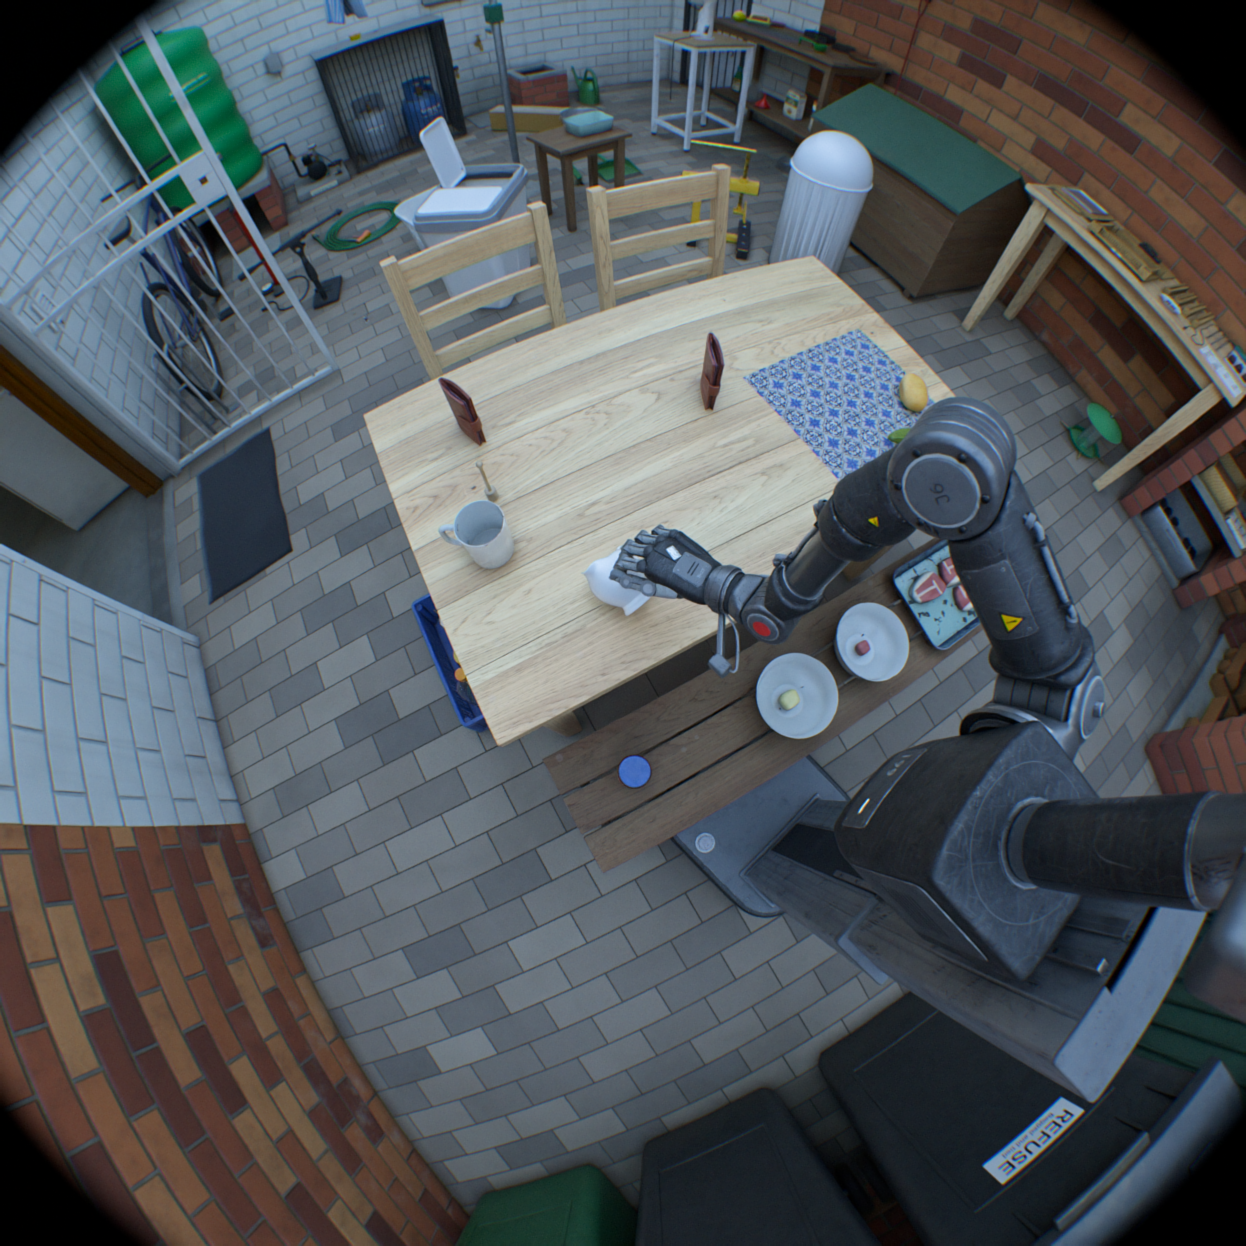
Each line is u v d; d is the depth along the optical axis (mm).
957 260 1829
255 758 1446
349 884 1344
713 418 944
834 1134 1101
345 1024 1208
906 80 1623
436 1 1754
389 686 1521
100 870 736
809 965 1286
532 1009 1252
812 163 1479
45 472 1353
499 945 1307
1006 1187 413
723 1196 753
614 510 885
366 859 1369
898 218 1792
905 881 337
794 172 1582
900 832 368
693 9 2305
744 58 2325
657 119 2439
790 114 2207
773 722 1023
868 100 1589
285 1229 513
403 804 1420
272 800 1409
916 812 366
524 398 958
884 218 1860
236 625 1577
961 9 1062
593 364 984
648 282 1225
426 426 942
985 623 374
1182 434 1511
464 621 828
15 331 795
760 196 2314
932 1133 648
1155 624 1587
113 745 954
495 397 960
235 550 1659
